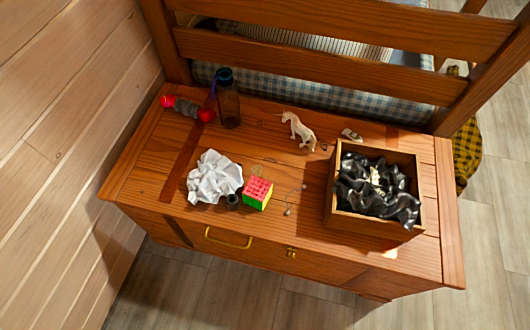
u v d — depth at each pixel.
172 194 0.799
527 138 1.558
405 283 0.824
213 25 1.167
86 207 0.837
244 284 1.152
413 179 0.751
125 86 0.887
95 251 0.924
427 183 0.835
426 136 0.922
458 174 1.341
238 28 1.103
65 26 0.643
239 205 0.788
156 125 0.922
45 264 0.738
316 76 0.925
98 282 0.978
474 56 0.744
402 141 0.910
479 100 0.829
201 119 0.888
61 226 0.761
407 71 0.829
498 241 1.264
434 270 0.711
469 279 1.180
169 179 0.822
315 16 0.757
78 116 0.733
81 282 0.891
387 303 1.127
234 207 0.757
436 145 0.904
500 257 1.229
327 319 1.095
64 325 0.862
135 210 0.864
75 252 0.841
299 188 0.818
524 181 1.421
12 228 0.631
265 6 0.767
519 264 1.216
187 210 0.777
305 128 0.835
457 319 1.105
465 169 1.373
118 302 1.109
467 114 0.881
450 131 0.957
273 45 0.871
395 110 1.044
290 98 1.126
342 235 0.751
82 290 0.905
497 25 0.671
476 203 1.355
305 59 0.880
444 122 0.930
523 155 1.501
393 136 0.918
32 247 0.688
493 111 1.653
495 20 0.671
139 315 1.088
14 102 0.571
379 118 1.106
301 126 0.839
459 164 1.387
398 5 0.695
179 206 0.782
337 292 1.144
